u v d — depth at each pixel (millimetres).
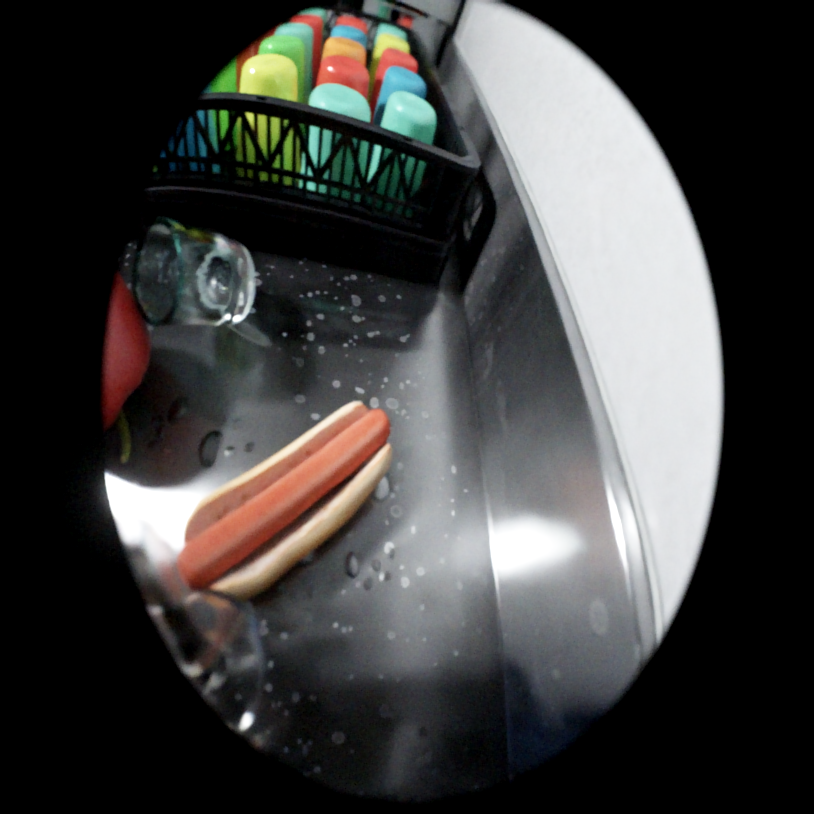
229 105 165
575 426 148
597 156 168
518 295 214
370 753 131
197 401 176
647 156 129
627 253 144
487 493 221
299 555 139
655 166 124
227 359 195
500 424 218
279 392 199
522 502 182
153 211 207
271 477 150
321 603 156
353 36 338
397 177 291
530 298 199
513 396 206
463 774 137
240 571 125
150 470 149
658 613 100
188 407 172
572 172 192
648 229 131
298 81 285
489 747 148
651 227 129
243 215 234
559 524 149
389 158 213
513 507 190
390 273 288
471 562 195
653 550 113
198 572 110
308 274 254
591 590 123
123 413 149
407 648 160
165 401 168
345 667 146
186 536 119
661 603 102
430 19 519
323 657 145
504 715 159
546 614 147
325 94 209
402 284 291
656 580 106
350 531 178
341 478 161
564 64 200
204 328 198
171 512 145
